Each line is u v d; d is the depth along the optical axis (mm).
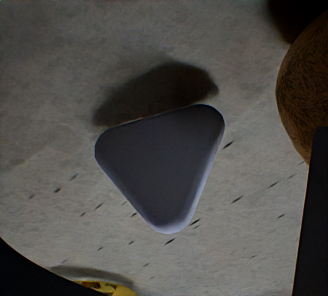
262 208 259
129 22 157
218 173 229
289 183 243
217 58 174
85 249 271
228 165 225
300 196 254
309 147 149
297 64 148
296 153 224
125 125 189
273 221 271
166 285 322
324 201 116
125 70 173
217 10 158
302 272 134
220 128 181
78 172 216
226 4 156
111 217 248
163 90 183
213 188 238
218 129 181
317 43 145
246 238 283
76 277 297
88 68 170
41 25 154
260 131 208
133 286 317
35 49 161
